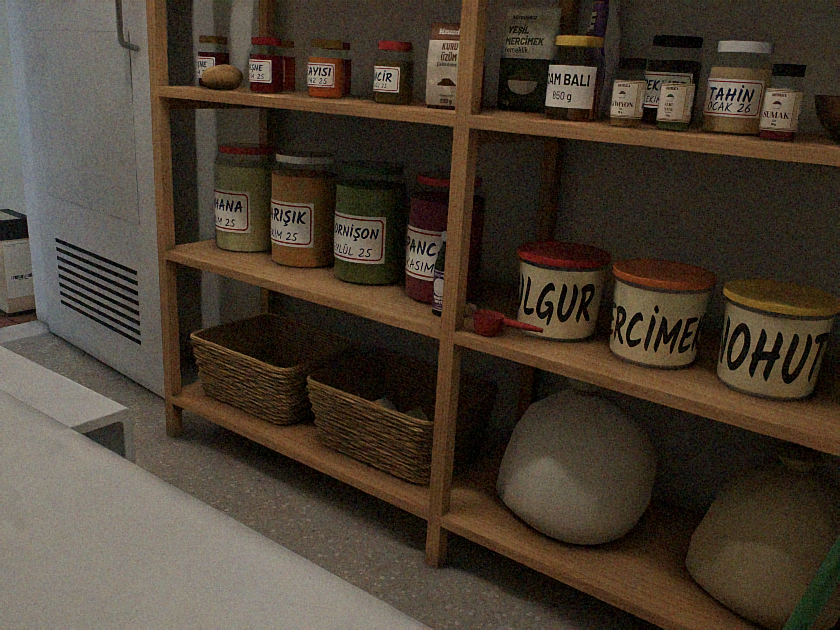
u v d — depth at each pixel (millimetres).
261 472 1881
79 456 193
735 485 1305
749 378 1179
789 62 1324
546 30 1461
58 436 203
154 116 1788
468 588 1500
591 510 1400
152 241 2108
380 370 1937
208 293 2423
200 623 138
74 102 2263
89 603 142
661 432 1609
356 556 1579
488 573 1548
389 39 1810
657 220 1520
